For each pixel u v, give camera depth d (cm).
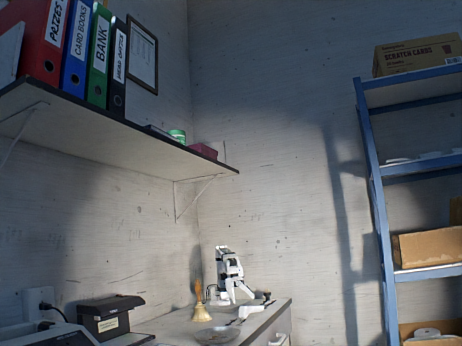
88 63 72.3
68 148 91.9
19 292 72.6
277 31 171.6
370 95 127.7
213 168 135.7
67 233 91.9
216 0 193.0
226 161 171.2
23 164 80.9
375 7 150.5
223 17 188.3
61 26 63.8
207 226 169.6
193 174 143.8
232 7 186.9
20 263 74.8
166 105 160.4
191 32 196.3
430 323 113.9
